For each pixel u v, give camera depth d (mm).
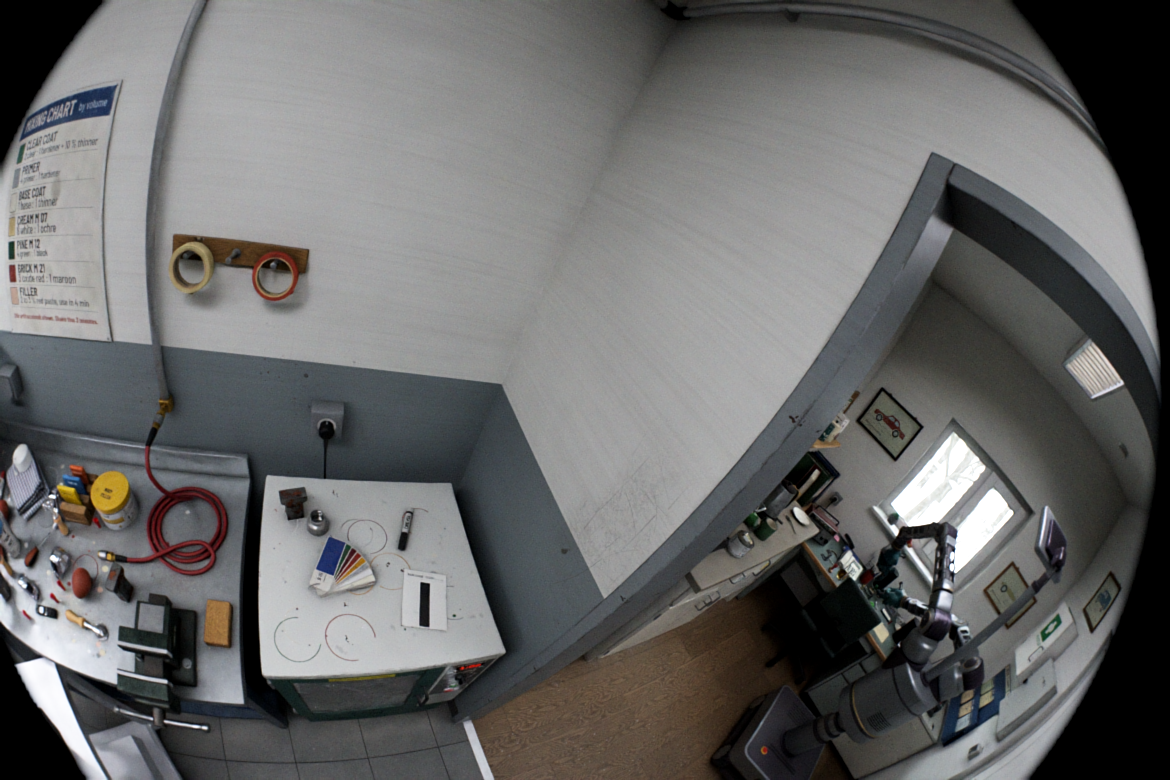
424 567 877
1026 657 682
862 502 2360
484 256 818
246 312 654
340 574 735
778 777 1147
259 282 607
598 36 563
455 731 1236
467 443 1170
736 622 2346
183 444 743
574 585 725
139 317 516
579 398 770
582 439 751
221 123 405
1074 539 786
